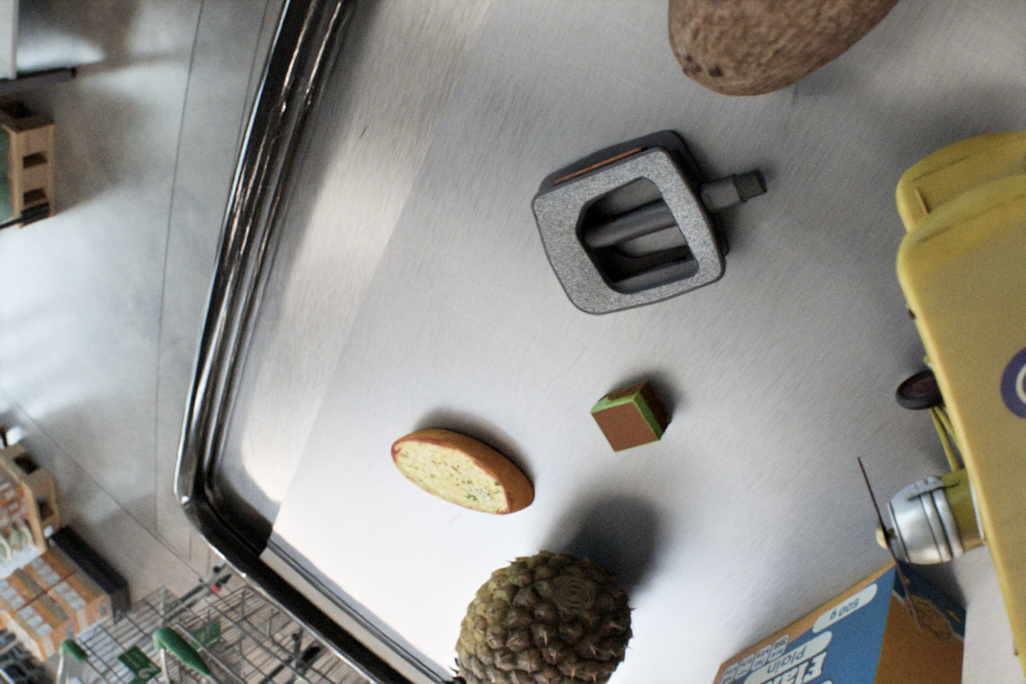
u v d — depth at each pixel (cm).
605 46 37.6
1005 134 26.3
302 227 56.1
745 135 36.1
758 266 38.7
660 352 44.0
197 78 172.5
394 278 51.9
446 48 43.6
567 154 41.5
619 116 39.0
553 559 50.5
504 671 46.7
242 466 76.1
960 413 21.2
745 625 49.9
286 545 76.4
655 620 54.1
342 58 47.6
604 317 44.9
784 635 47.1
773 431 42.4
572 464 51.2
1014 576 22.3
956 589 40.2
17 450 354.3
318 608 77.3
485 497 54.3
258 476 75.3
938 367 21.1
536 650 45.4
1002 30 27.6
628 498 50.1
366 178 51.0
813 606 46.2
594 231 40.6
